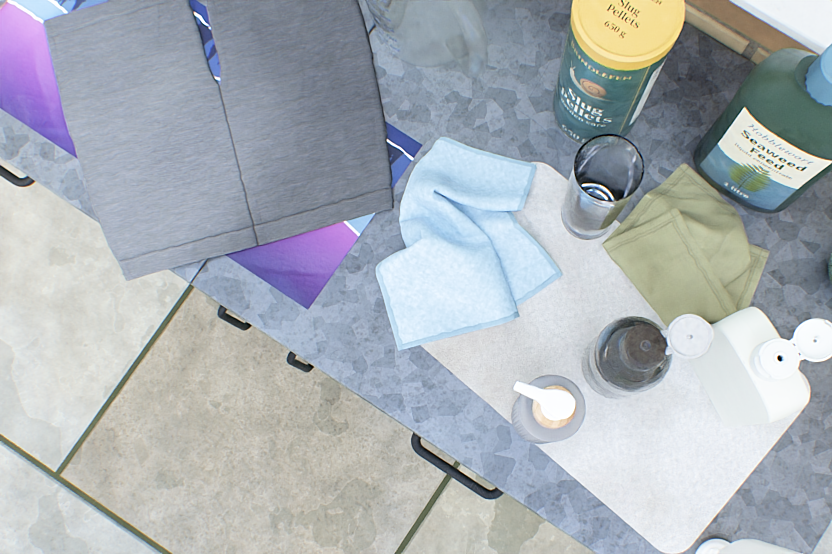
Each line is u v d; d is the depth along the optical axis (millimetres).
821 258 831
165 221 834
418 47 857
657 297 812
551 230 834
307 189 837
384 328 825
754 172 760
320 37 859
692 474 803
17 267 1736
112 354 1712
